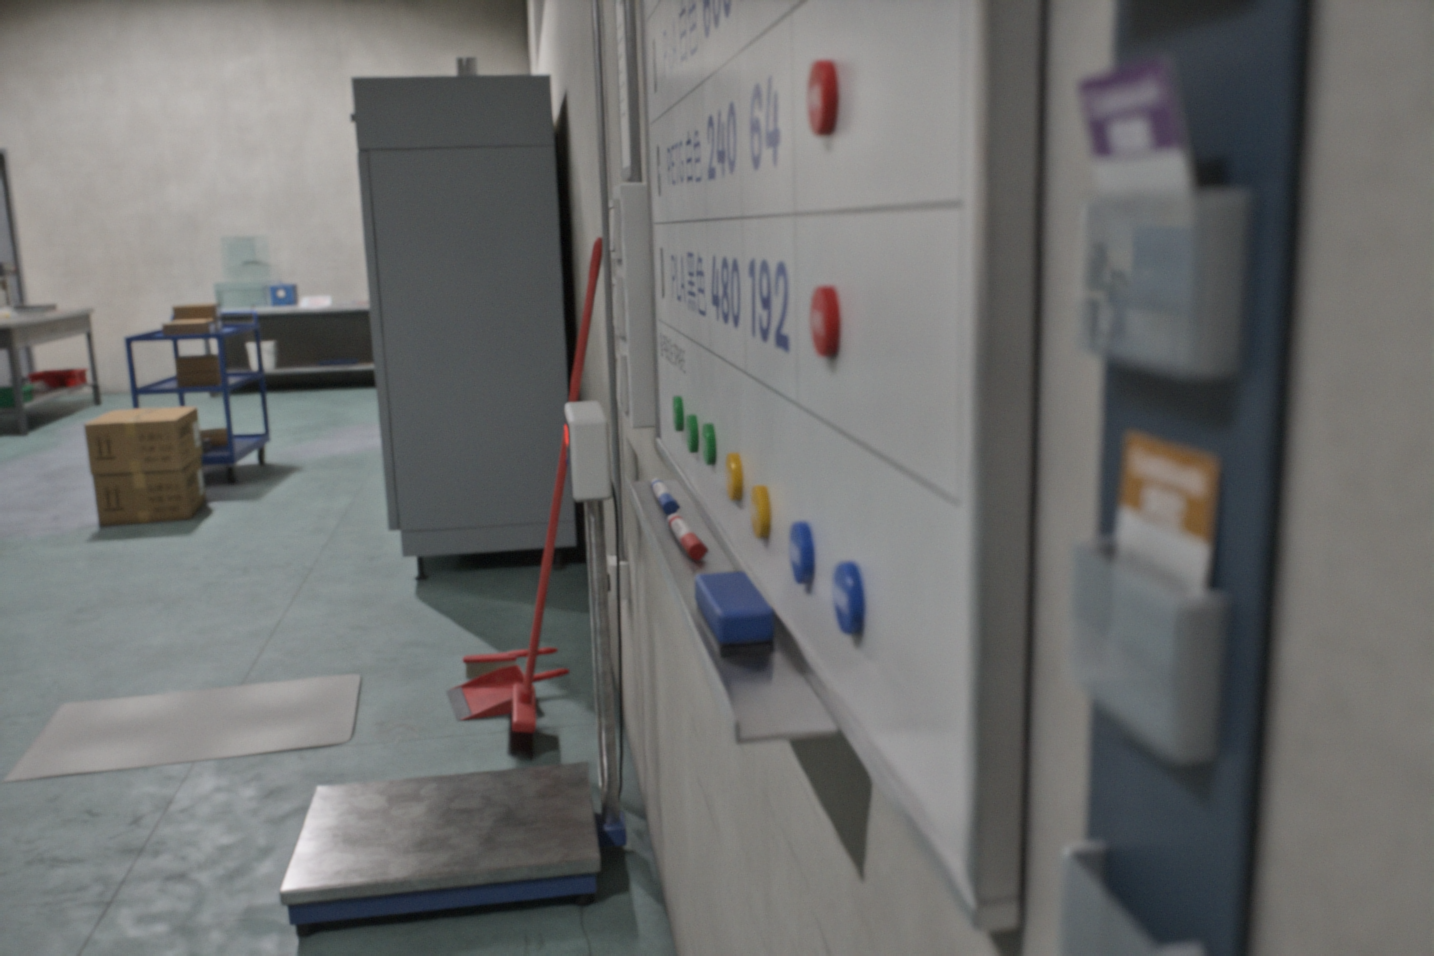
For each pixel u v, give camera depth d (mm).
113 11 10250
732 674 864
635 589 2627
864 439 688
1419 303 281
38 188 10426
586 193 3526
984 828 529
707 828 1653
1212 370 340
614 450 2748
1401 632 294
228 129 10584
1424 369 281
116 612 4384
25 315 9202
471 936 2297
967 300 515
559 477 3040
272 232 10812
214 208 10693
